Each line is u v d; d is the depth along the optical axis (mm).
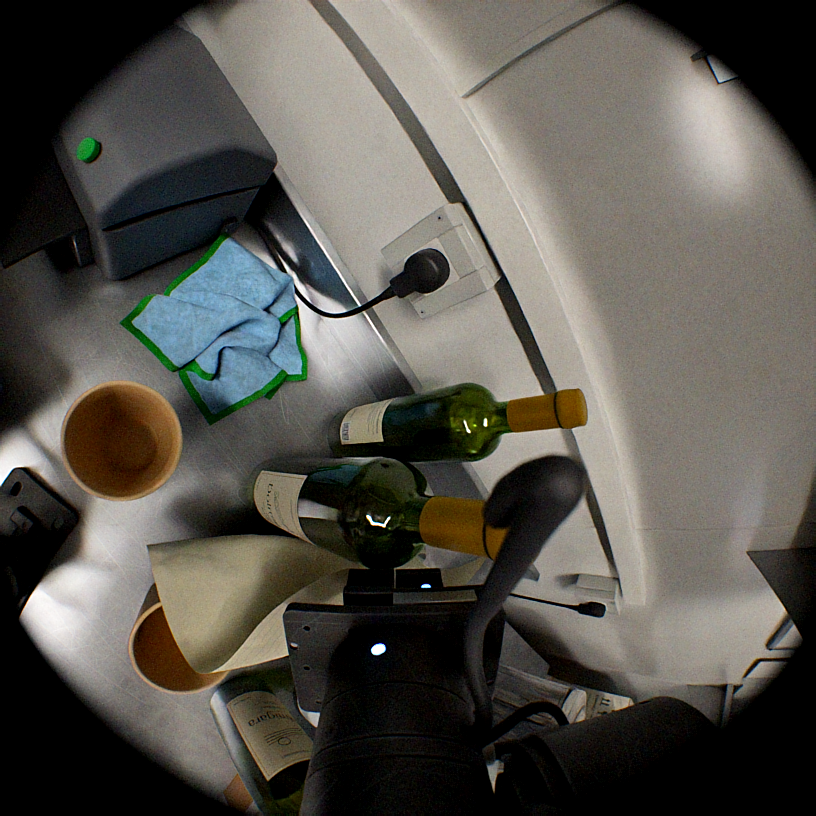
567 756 53
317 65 225
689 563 383
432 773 53
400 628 116
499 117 201
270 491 248
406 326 396
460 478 479
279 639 171
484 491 484
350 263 377
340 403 412
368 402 446
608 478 348
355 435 340
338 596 210
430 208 283
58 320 191
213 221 265
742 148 124
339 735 67
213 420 291
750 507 275
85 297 210
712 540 334
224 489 289
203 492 273
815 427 187
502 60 163
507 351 343
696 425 269
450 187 260
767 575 261
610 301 252
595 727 63
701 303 208
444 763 57
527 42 146
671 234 192
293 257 364
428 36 175
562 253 249
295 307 370
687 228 182
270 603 216
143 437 236
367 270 371
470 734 73
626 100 149
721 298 195
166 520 242
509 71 173
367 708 76
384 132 251
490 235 253
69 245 192
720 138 130
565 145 193
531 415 221
